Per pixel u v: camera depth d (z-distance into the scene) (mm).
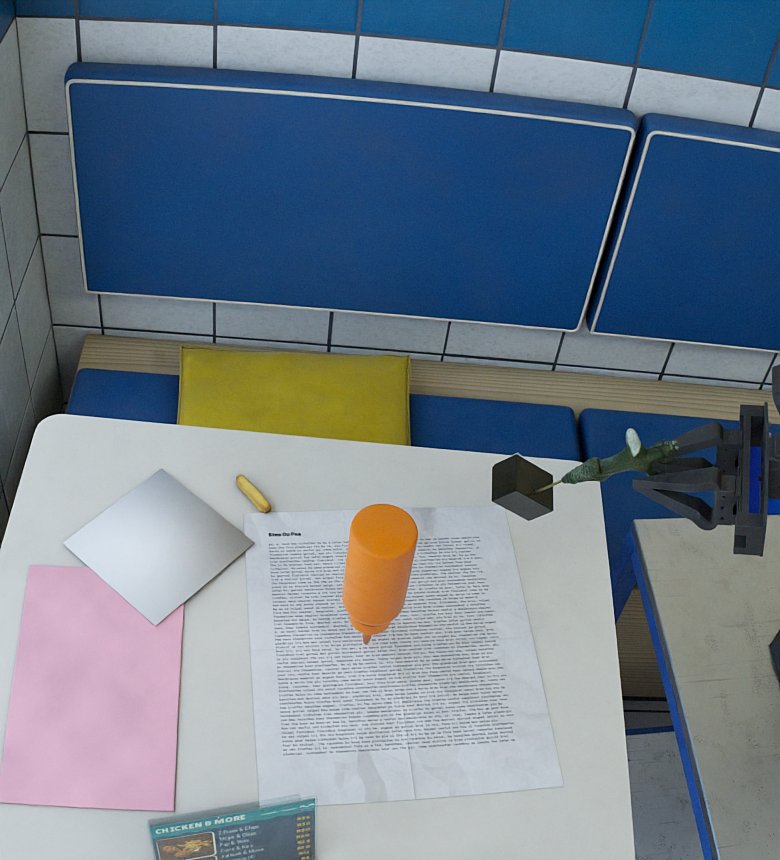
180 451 1349
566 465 1392
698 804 1151
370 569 1047
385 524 1055
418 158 1620
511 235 1720
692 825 1594
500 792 1093
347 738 1119
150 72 1535
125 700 1120
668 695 1253
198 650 1171
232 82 1537
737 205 1660
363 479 1348
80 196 1676
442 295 1813
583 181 1641
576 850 1056
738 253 1729
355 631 1205
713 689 1224
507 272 1774
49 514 1267
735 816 1119
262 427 1706
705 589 1317
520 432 1822
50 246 1820
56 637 1159
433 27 1522
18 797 1033
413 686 1167
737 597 1313
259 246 1746
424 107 1556
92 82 1526
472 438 1803
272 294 1818
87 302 1912
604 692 1181
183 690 1137
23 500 1277
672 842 1573
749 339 1865
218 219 1707
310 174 1644
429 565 1272
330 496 1326
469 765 1110
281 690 1149
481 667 1189
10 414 1716
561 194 1660
